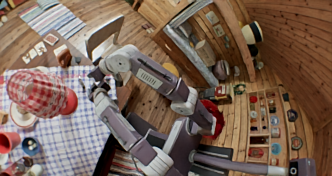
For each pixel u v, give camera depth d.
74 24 0.821
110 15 1.235
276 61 1.153
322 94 0.331
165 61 1.966
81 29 0.906
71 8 0.745
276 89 1.161
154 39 1.802
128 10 1.497
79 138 0.379
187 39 1.804
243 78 1.970
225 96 1.708
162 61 1.909
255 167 0.267
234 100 1.881
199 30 1.966
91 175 0.356
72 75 0.402
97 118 0.480
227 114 1.829
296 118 0.718
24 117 0.168
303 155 0.454
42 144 0.217
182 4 1.073
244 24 1.398
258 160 0.916
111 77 0.578
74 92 0.398
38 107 0.118
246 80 1.879
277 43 0.885
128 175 0.696
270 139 0.876
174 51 1.916
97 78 0.275
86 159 0.371
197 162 0.545
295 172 0.116
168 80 0.269
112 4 1.255
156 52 1.841
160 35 1.682
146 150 0.231
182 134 0.534
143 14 1.652
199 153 0.586
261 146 0.926
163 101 1.764
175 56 2.023
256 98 1.485
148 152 0.231
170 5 1.369
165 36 1.670
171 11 1.471
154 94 1.660
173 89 0.282
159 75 0.258
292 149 0.606
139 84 1.499
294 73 0.757
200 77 2.291
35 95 0.101
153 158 0.231
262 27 1.043
